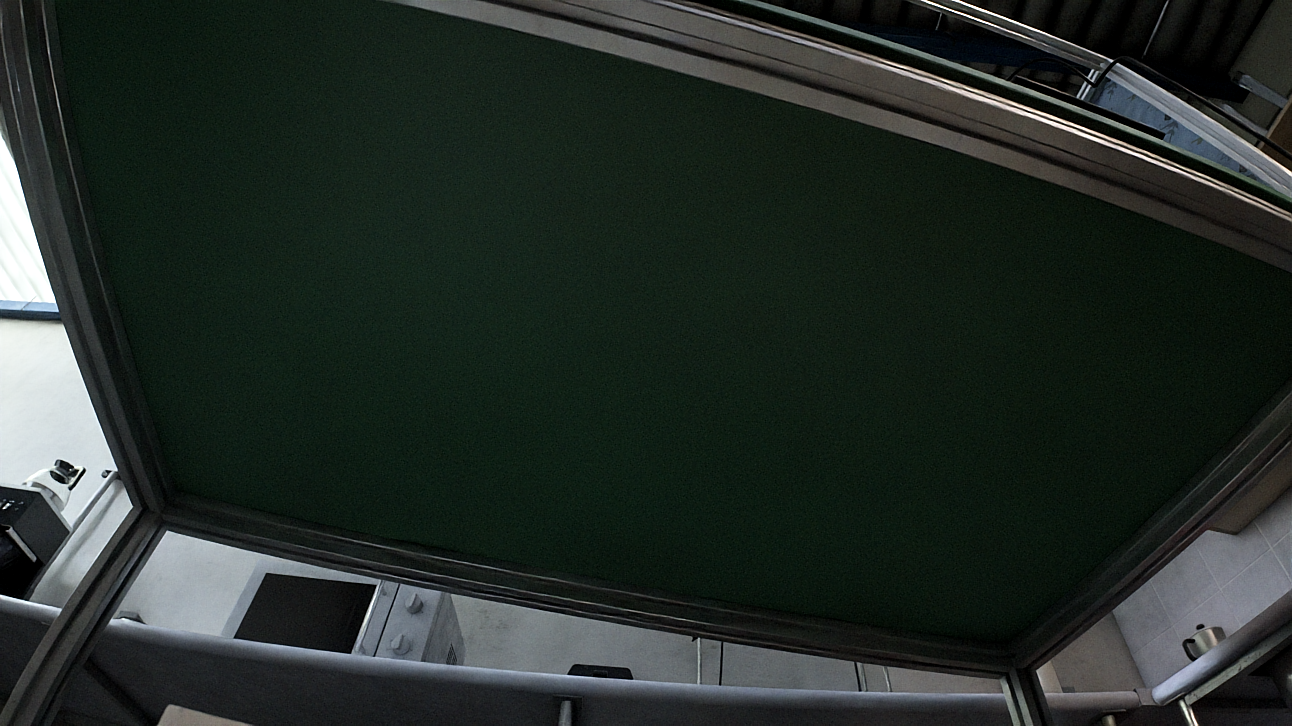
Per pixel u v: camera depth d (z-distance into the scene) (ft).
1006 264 2.275
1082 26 7.012
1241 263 2.201
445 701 4.593
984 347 2.503
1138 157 1.847
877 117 1.833
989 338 2.476
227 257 2.413
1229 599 5.915
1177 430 2.724
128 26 1.880
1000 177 2.079
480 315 2.527
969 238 2.222
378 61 1.949
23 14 1.699
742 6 1.814
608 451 2.964
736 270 2.348
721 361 2.610
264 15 1.866
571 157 2.118
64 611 2.709
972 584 3.483
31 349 10.135
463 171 2.165
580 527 3.320
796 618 3.691
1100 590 3.283
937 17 7.142
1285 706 4.341
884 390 2.662
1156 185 1.895
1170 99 3.549
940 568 3.400
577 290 2.434
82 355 2.553
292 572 5.504
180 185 2.229
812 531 3.249
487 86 1.988
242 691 4.809
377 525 3.401
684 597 3.626
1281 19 6.305
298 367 2.741
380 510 3.320
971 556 3.327
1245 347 2.429
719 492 3.101
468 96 2.009
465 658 6.697
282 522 3.369
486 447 2.987
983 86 1.905
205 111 2.057
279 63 1.957
